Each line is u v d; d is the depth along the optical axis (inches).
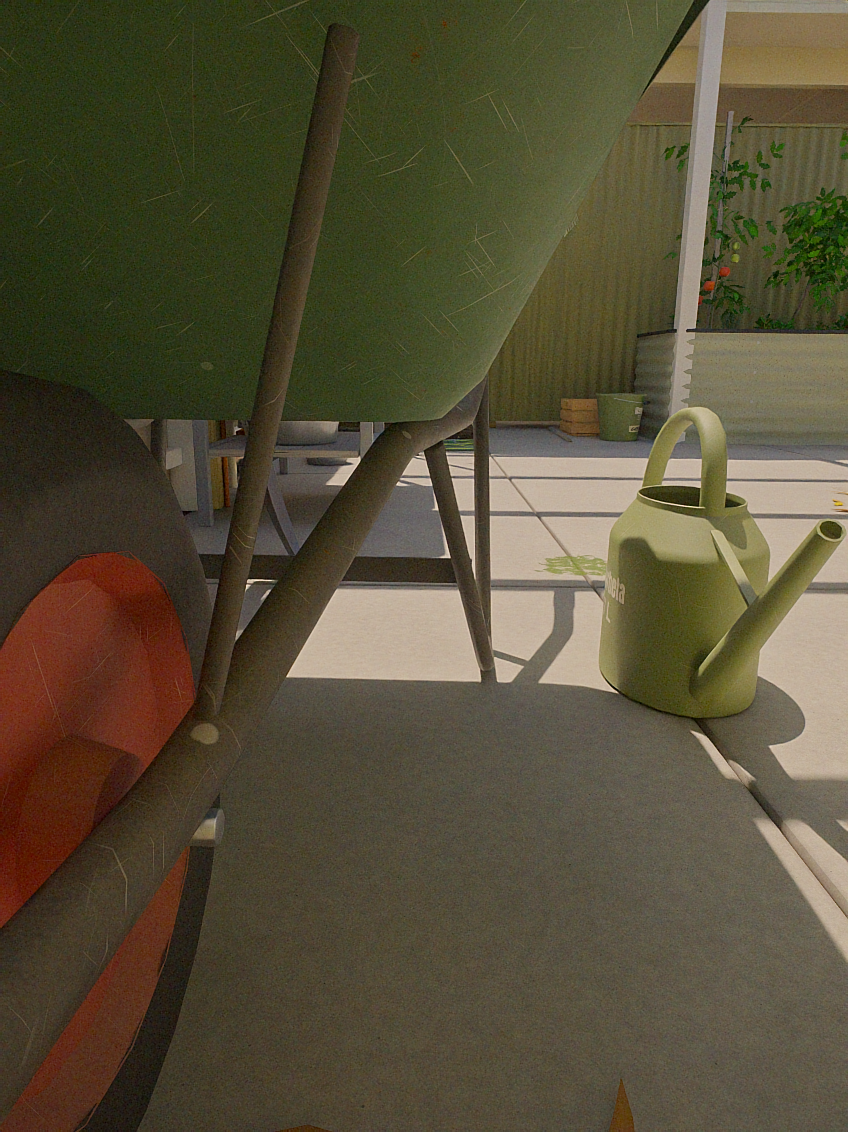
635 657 35.39
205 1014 18.35
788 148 183.54
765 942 20.85
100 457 12.19
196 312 17.04
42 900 8.95
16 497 9.79
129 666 15.47
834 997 19.03
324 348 18.01
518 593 53.07
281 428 75.04
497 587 54.48
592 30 12.04
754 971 19.83
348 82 11.02
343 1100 16.23
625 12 12.03
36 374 19.22
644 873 23.65
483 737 32.29
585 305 192.64
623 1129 15.48
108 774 12.41
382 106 12.54
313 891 22.68
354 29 11.45
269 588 53.63
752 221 169.81
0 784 11.08
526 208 15.16
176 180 13.93
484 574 41.65
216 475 81.85
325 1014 18.38
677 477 112.42
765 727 33.47
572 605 50.50
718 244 169.38
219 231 14.96
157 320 17.31
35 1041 7.49
